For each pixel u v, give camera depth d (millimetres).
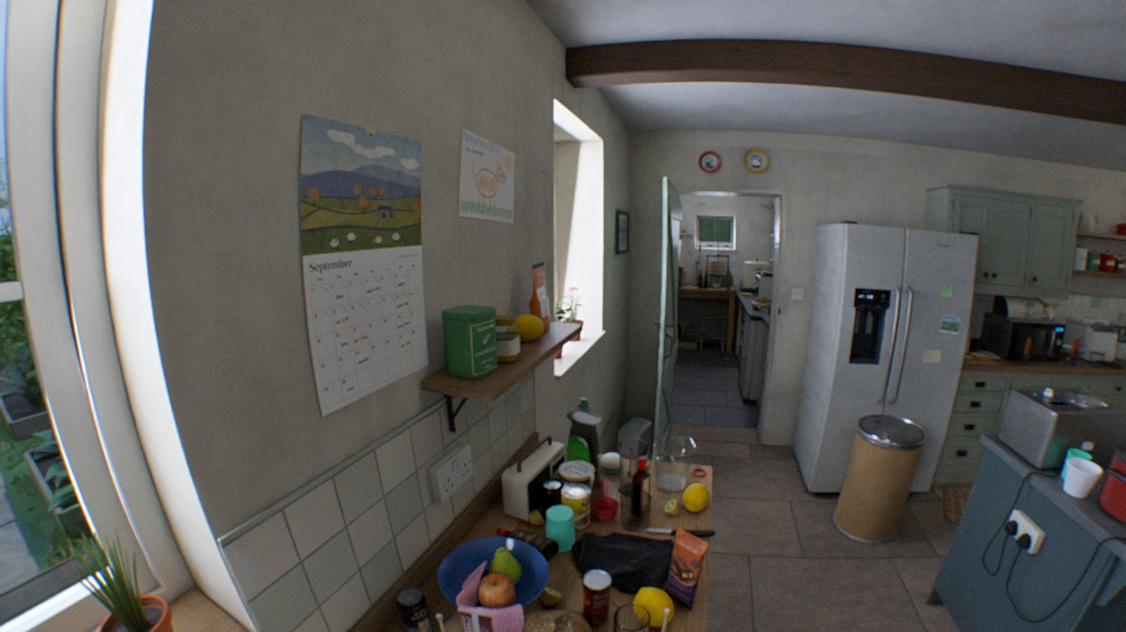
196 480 368
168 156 327
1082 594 628
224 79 374
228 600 420
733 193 3003
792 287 2916
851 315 2114
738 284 6127
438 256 886
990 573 968
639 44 1488
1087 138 1463
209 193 385
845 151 2625
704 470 1273
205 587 451
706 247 6368
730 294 5673
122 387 399
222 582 409
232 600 413
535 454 1152
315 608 510
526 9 1184
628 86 2055
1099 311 2049
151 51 283
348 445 636
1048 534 799
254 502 445
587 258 2395
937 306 1935
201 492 372
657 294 3230
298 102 492
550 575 843
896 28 1046
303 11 460
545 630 604
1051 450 891
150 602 350
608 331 2612
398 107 707
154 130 306
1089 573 626
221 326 415
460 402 983
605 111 2287
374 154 659
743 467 2834
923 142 2339
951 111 1655
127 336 371
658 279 3209
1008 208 2017
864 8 982
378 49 627
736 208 5951
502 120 1118
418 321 822
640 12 1244
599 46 1534
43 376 307
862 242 2034
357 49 580
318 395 571
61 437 322
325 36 511
